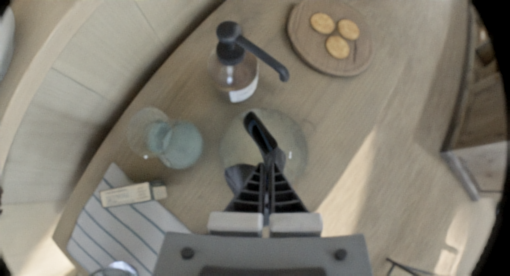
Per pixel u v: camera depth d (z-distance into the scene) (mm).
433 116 1351
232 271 88
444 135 1331
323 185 477
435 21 1458
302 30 501
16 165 317
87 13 154
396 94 1375
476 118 1040
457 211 1251
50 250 598
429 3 1485
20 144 309
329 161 482
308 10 508
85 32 323
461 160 1158
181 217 474
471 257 1172
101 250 464
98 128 549
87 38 337
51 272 666
